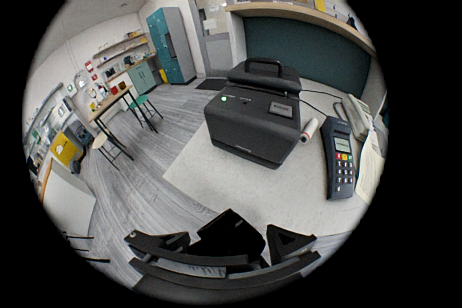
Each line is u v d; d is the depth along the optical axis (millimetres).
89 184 860
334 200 60
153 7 1561
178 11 1473
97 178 952
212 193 157
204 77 2564
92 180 920
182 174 193
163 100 2115
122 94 906
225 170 184
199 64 2369
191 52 2223
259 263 184
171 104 1910
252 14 275
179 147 1169
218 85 2063
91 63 1397
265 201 125
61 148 771
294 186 124
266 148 129
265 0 168
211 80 2318
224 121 145
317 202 81
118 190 831
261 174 161
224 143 195
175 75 2295
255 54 448
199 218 613
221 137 178
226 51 1852
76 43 787
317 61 272
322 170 115
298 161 152
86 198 553
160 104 2018
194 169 197
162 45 1833
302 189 113
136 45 2132
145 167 1039
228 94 170
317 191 95
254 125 120
